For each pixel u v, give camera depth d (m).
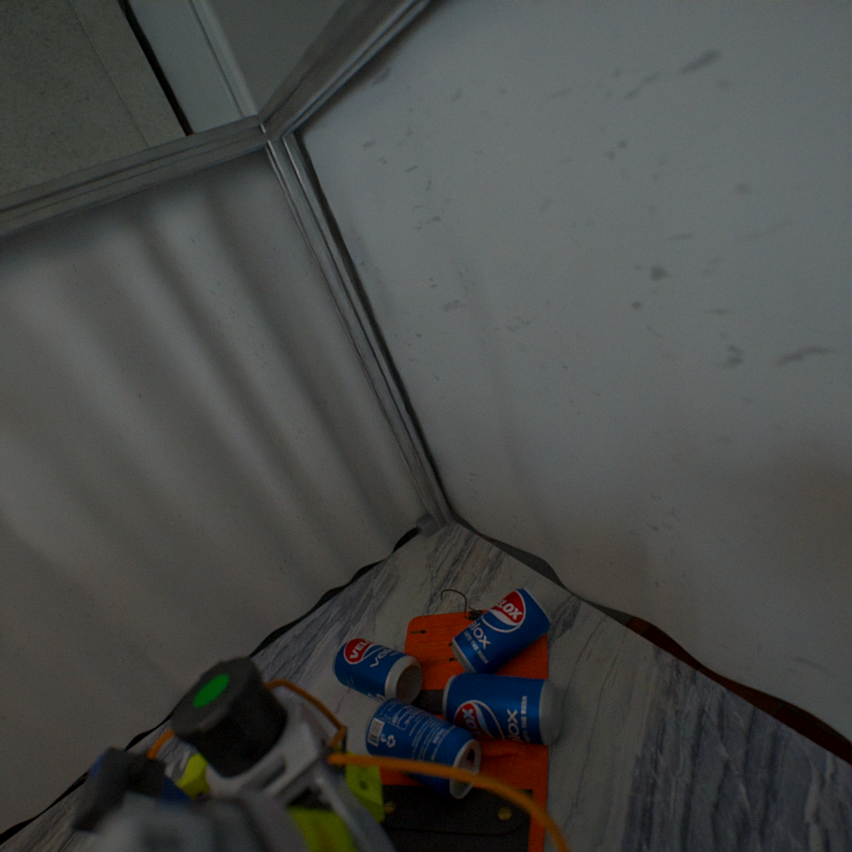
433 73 0.376
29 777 0.655
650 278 0.333
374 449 0.835
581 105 0.310
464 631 0.600
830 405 0.292
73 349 0.568
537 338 0.456
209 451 0.683
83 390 0.587
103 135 0.848
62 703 0.653
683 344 0.338
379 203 0.548
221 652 0.757
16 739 0.641
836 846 0.379
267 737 0.321
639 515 0.498
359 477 0.826
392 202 0.529
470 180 0.408
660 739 0.486
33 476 0.570
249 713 0.315
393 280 0.614
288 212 0.653
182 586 0.706
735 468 0.362
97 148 0.848
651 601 0.569
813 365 0.286
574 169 0.340
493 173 0.388
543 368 0.473
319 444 0.760
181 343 0.628
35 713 0.638
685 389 0.357
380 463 0.849
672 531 0.460
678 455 0.399
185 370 0.643
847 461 0.302
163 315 0.609
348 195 0.588
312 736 0.317
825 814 0.397
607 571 0.593
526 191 0.378
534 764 0.505
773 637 0.436
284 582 0.794
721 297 0.300
